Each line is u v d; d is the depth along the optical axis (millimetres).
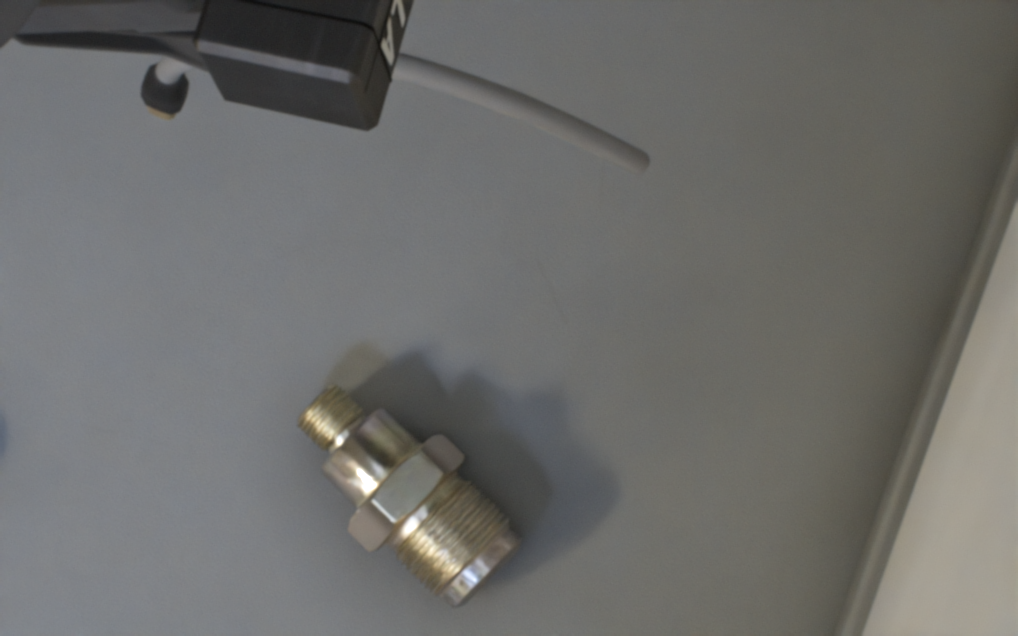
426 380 808
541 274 814
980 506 544
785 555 802
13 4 428
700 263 815
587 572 800
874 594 781
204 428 804
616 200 818
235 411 805
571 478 804
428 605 797
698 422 808
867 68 826
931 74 826
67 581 797
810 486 805
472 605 798
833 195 819
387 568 799
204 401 806
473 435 806
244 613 796
